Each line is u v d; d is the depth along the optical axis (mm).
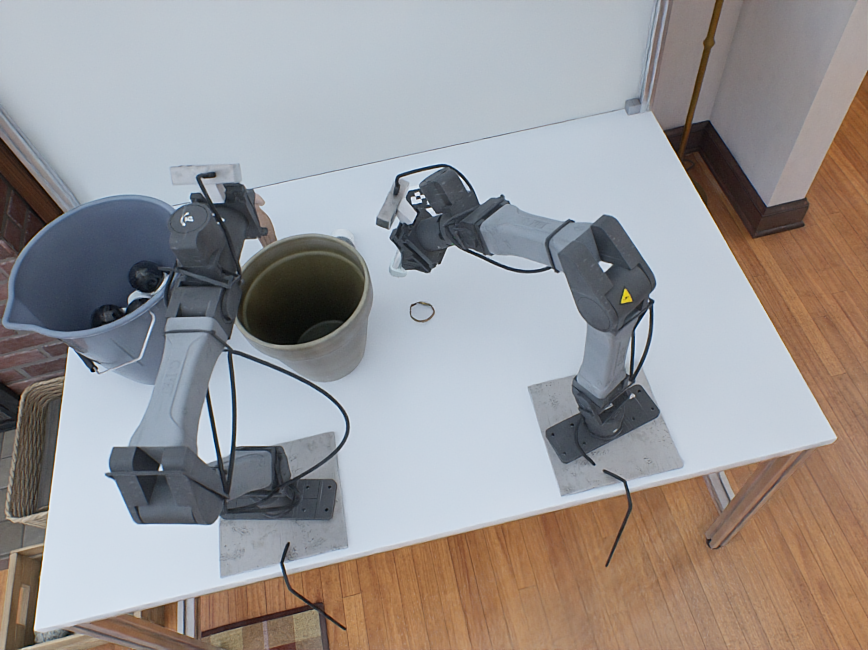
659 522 1831
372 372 1309
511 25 1397
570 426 1193
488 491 1162
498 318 1351
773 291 2193
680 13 2069
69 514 1206
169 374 822
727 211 2387
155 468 810
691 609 1709
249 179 1584
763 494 1410
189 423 810
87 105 1346
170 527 1177
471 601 1764
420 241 1141
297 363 1173
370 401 1275
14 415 2098
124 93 1341
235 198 955
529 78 1515
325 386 1301
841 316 2122
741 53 2161
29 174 1637
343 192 1576
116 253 1319
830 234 2295
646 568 1770
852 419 1939
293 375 925
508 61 1467
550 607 1740
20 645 1735
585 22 1428
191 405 819
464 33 1389
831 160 2473
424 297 1394
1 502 2025
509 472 1177
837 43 1724
